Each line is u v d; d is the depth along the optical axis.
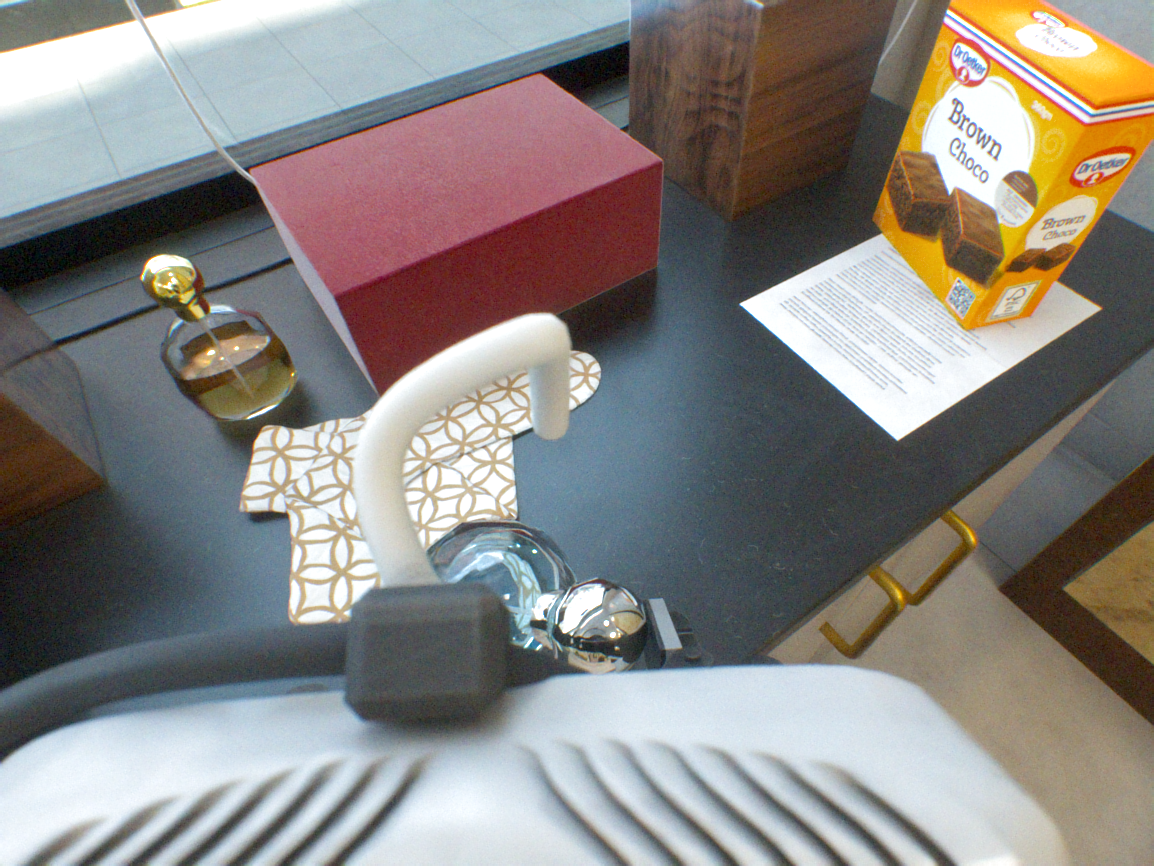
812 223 0.597
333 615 0.375
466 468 0.437
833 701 0.055
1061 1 0.829
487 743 0.050
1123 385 0.990
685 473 0.434
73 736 0.054
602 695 0.056
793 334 0.511
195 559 0.403
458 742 0.051
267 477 0.424
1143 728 0.842
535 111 0.532
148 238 0.598
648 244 0.536
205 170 0.605
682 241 0.585
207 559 0.403
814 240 0.582
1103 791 0.800
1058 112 0.392
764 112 0.528
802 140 0.581
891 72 1.011
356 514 0.415
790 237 0.586
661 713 0.054
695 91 0.553
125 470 0.444
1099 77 0.382
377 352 0.445
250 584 0.392
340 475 0.429
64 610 0.384
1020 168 0.427
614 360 0.498
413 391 0.058
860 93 0.585
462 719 0.053
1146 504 0.707
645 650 0.221
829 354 0.497
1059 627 0.895
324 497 0.421
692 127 0.578
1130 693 0.848
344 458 0.437
